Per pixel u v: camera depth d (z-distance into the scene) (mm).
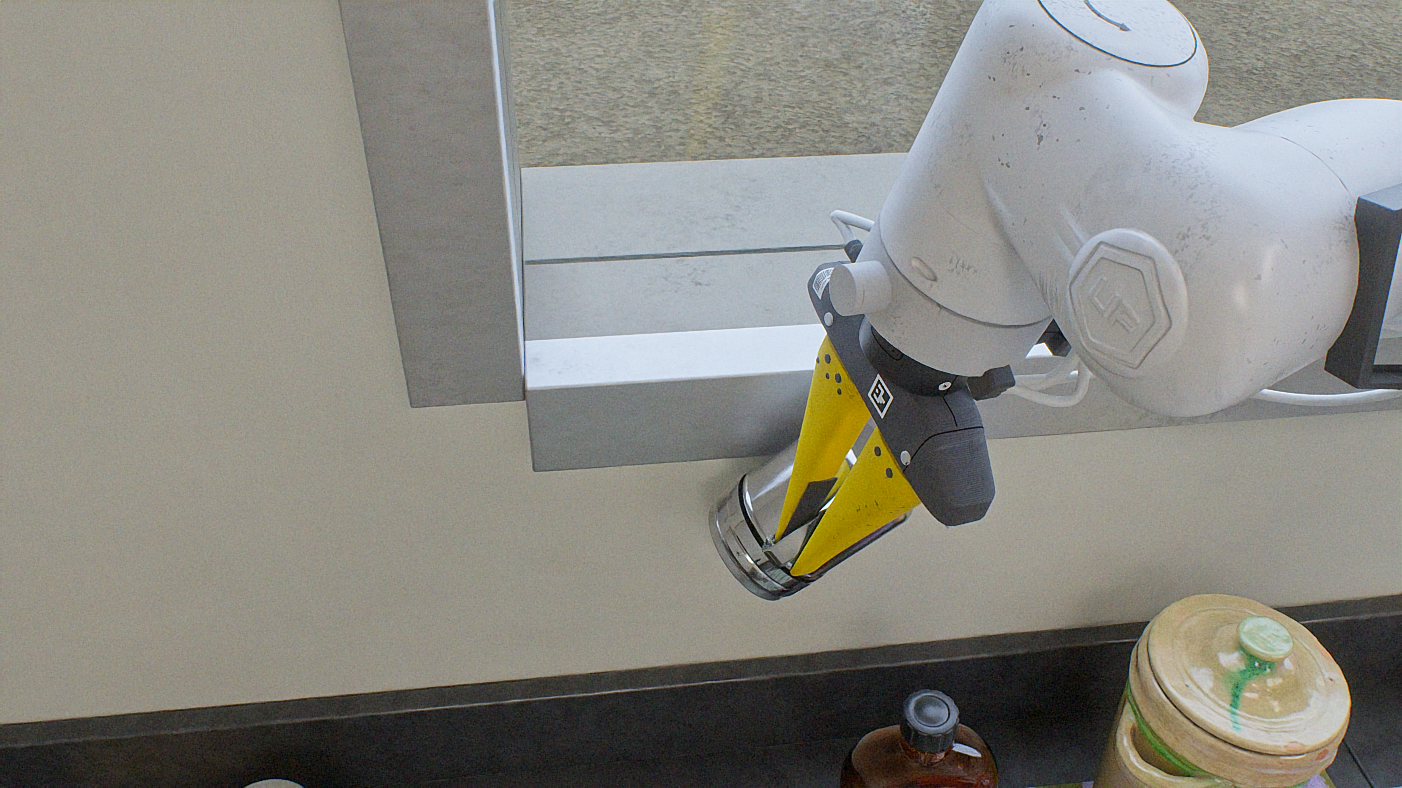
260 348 594
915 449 448
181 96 502
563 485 686
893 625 819
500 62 561
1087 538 786
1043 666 842
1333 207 302
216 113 510
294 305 580
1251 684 668
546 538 714
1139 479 754
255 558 691
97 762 766
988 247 373
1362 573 859
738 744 853
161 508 655
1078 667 849
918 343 412
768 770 847
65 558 670
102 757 763
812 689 821
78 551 668
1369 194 302
